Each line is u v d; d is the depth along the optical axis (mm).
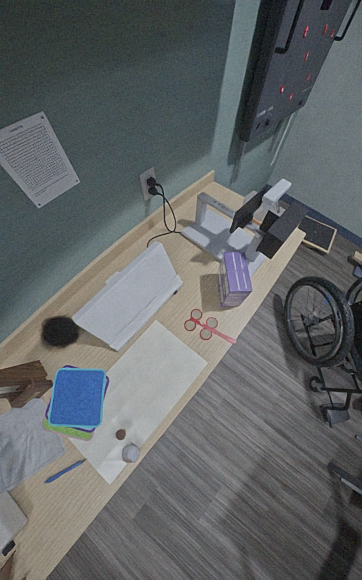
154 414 525
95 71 316
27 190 359
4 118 265
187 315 657
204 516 921
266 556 845
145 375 570
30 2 205
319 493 968
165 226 820
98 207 544
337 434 1103
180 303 674
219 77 553
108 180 510
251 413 1159
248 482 995
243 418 1146
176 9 337
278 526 902
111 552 837
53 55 259
